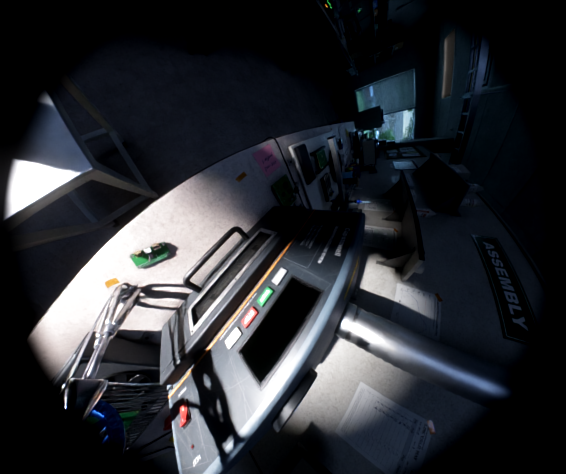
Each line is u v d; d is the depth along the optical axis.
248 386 0.065
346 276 0.119
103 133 0.213
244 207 0.271
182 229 0.177
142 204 0.528
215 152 0.837
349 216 0.183
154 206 0.137
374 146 1.172
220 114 0.762
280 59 0.973
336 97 2.576
